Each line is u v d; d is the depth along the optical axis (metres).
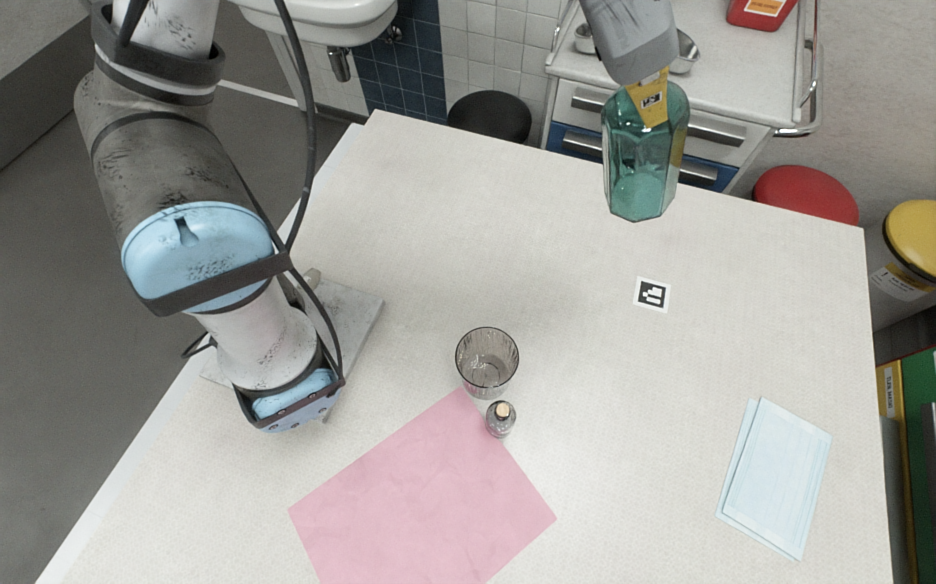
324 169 0.832
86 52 2.090
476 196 0.792
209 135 0.281
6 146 1.921
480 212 0.775
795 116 0.792
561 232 0.752
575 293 0.695
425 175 0.818
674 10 0.966
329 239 0.751
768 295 0.689
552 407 0.611
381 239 0.750
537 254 0.731
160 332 1.556
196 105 0.279
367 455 0.583
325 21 1.084
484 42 1.442
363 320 0.659
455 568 0.521
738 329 0.663
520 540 0.534
